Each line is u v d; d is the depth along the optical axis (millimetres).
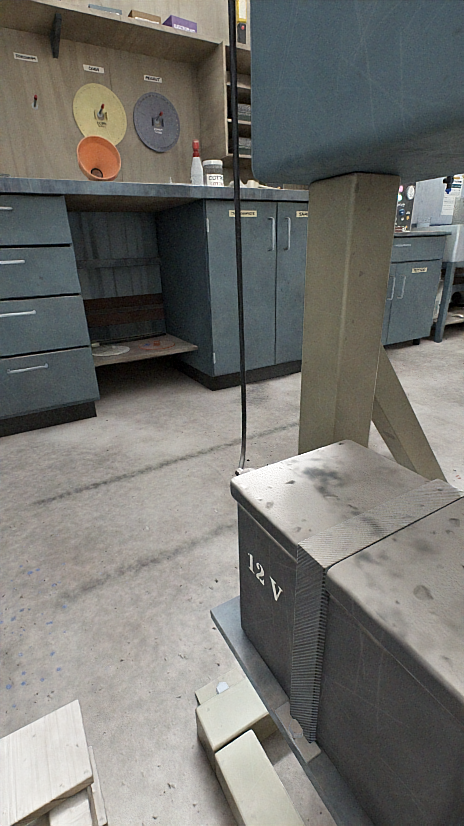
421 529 254
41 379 1502
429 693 183
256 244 1761
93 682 653
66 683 653
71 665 681
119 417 1705
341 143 270
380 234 358
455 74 199
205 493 1149
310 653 262
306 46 276
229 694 571
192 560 902
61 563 908
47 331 1457
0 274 1327
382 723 218
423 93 214
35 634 739
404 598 205
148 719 598
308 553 236
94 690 641
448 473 1203
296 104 296
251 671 350
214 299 1749
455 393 1832
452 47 197
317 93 276
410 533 251
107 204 1666
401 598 205
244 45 1802
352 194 330
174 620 757
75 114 1761
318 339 405
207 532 990
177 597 807
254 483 311
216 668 667
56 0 1439
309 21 269
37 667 680
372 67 237
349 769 262
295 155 309
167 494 1151
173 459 1344
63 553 938
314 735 293
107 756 556
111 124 1840
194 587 829
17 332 1410
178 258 1932
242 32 1882
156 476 1245
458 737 172
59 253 1393
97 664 681
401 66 222
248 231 1722
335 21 251
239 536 337
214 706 556
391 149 256
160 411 1752
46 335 1460
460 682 166
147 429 1579
